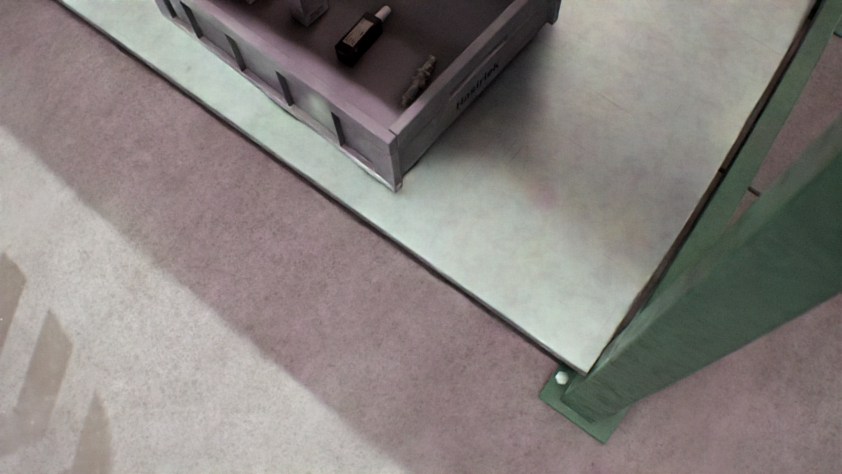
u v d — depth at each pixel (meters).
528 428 0.822
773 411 0.808
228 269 0.917
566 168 0.757
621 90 0.790
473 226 0.738
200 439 0.837
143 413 0.852
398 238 0.738
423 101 0.659
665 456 0.798
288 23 0.840
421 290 0.893
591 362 0.679
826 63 0.987
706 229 0.739
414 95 0.782
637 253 0.717
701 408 0.816
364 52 0.814
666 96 0.784
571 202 0.742
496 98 0.794
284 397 0.852
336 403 0.846
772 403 0.811
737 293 0.352
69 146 1.004
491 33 0.684
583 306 0.700
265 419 0.843
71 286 0.921
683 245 0.735
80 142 1.005
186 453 0.831
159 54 0.846
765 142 0.774
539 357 0.852
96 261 0.932
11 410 0.860
